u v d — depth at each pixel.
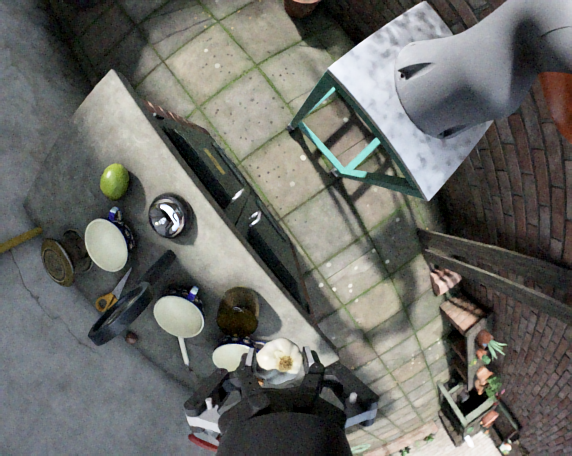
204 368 0.531
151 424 0.381
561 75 0.064
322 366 0.168
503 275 0.894
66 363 0.305
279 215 1.298
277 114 1.125
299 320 0.485
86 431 0.234
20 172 0.386
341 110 1.126
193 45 0.972
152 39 0.931
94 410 0.288
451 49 0.222
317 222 1.318
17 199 0.357
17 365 0.192
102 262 0.371
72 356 0.330
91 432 0.242
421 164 0.424
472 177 0.853
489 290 1.102
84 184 0.371
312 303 1.492
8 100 0.348
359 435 2.361
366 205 1.297
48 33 0.606
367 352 1.694
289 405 0.122
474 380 1.427
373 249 1.387
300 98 1.101
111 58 0.936
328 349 0.520
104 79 0.309
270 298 0.463
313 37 0.985
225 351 0.484
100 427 0.268
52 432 0.167
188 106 1.087
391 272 1.449
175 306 0.449
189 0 0.860
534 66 0.123
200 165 0.570
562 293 0.427
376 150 1.198
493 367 1.307
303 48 1.008
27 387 0.185
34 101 0.488
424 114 0.354
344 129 1.159
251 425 0.082
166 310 0.434
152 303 0.461
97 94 0.317
